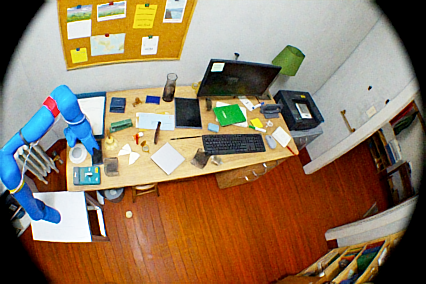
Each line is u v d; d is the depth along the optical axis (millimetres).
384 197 2806
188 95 1392
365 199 2548
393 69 1051
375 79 1287
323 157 2060
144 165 1064
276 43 1257
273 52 1341
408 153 2390
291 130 1727
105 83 1157
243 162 1264
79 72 979
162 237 1551
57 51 763
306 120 1714
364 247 1300
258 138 1365
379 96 1284
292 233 1908
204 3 861
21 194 398
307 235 1941
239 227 1795
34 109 990
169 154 1123
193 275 1447
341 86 1713
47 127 429
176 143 1188
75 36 738
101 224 1314
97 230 1382
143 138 1138
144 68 1172
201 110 1362
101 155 996
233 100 1499
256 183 2084
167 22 903
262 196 2029
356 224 1578
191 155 1181
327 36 1240
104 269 1224
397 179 2670
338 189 2428
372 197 2645
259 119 1488
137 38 933
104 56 951
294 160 2403
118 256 1335
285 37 1212
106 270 1226
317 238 1953
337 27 1144
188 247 1572
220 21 1000
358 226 1530
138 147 1102
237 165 1241
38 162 1139
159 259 1441
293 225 1959
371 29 1138
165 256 1471
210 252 1600
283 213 2000
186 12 876
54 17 570
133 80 1233
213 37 1103
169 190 1780
